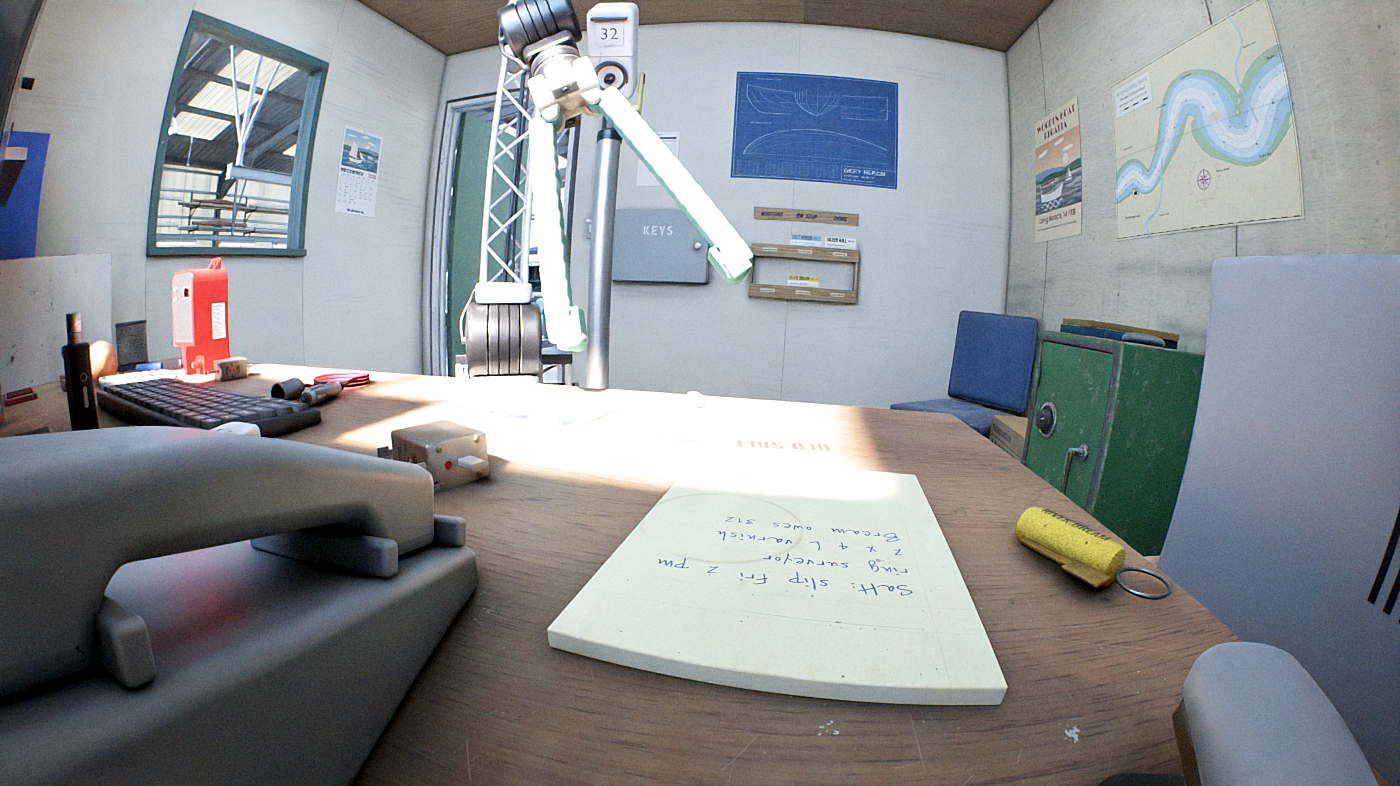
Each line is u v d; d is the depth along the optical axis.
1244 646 0.061
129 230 0.808
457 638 0.147
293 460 0.087
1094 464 0.991
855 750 0.115
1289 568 0.152
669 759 0.111
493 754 0.102
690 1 2.061
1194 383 0.894
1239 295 0.210
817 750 0.116
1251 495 0.193
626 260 2.461
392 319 2.448
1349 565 0.110
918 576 0.197
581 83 0.495
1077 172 1.633
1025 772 0.099
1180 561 0.250
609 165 1.024
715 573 0.197
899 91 2.264
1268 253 0.733
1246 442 0.203
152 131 0.787
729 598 0.179
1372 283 0.105
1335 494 0.129
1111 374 0.947
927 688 0.130
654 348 2.628
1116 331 1.053
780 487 0.297
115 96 0.569
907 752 0.113
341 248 1.971
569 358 1.170
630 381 2.672
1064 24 1.511
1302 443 0.157
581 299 2.616
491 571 0.193
